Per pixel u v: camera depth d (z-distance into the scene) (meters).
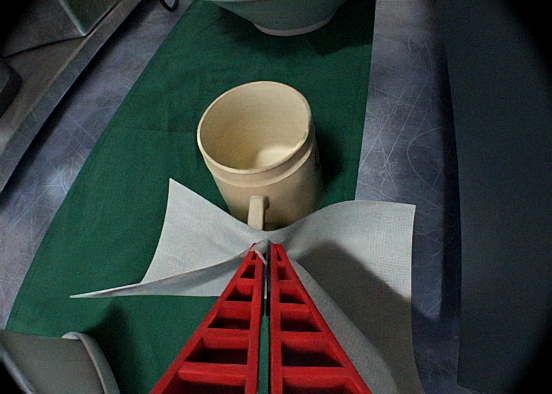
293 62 0.306
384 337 0.168
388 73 0.276
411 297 0.179
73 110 0.350
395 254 0.193
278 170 0.151
